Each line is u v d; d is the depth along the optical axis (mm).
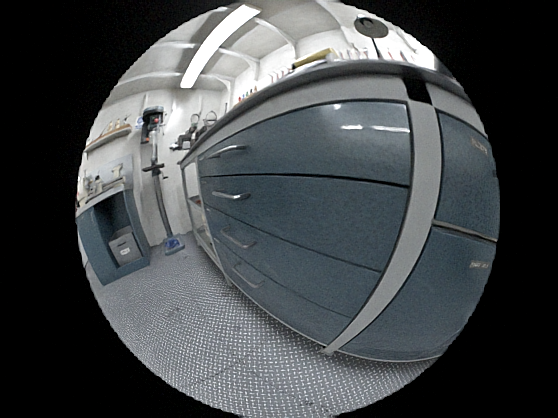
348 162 141
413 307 104
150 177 925
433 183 79
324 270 210
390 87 71
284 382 177
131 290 338
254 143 228
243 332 436
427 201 89
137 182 779
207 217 564
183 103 949
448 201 67
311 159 170
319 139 154
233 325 467
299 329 361
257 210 277
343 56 393
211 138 345
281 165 205
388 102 83
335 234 179
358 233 157
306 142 166
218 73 840
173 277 692
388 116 91
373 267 151
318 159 164
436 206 84
